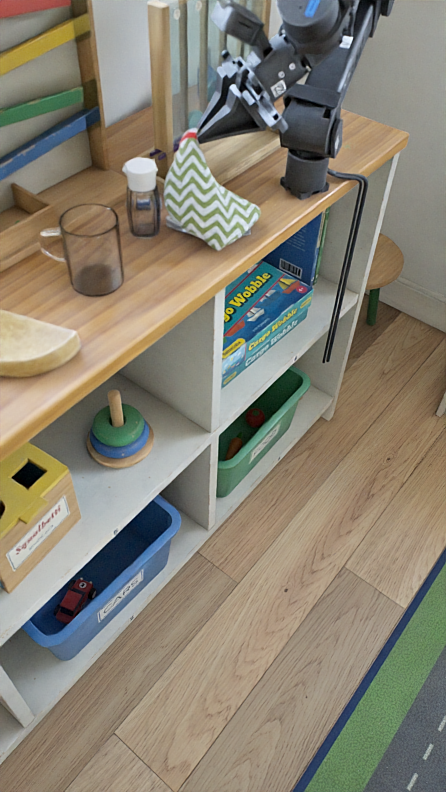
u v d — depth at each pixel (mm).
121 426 1021
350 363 1801
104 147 929
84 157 946
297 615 1317
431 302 1862
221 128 793
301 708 1198
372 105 1645
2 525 813
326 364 1537
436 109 1547
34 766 1122
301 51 728
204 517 1307
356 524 1461
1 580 859
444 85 1503
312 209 934
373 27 946
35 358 676
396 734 1170
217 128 792
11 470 868
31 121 842
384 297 1962
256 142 1041
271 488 1518
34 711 1096
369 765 1135
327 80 870
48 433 1079
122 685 1216
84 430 1085
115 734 1163
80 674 1153
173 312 772
